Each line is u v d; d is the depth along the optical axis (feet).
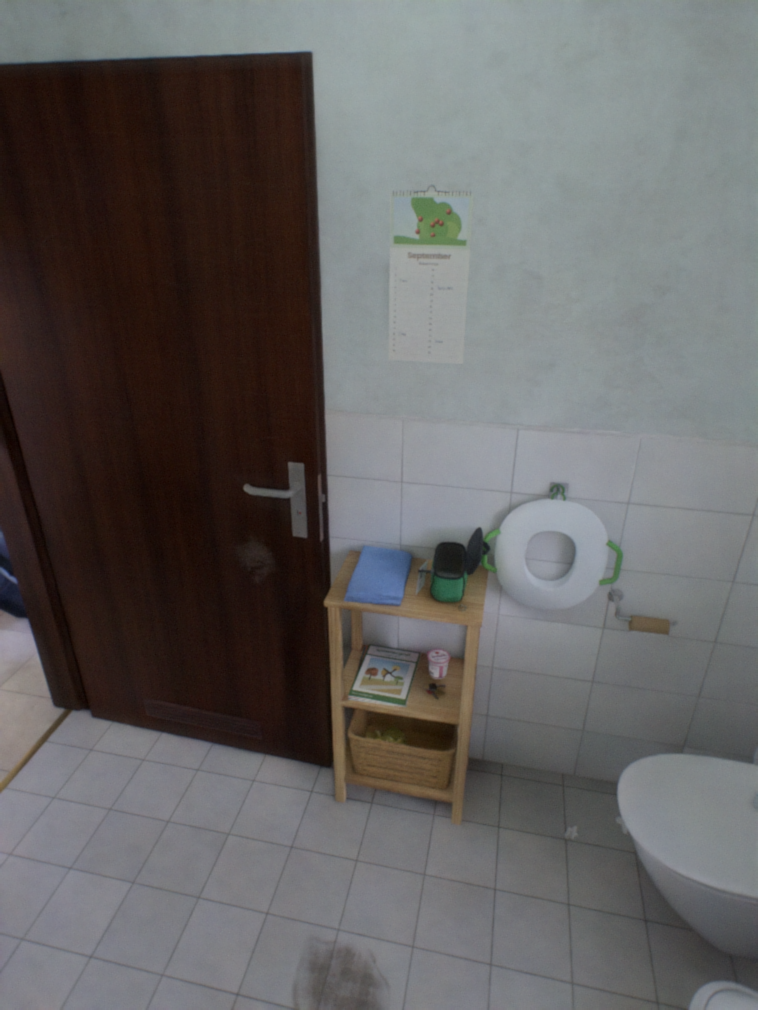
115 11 4.759
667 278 4.766
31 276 5.386
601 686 6.491
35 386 5.867
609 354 5.086
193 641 6.803
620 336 5.011
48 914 5.737
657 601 5.941
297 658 6.543
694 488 5.405
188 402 5.546
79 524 6.474
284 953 5.457
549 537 5.887
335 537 6.386
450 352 5.316
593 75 4.326
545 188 4.676
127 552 6.480
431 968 5.358
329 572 6.082
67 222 5.099
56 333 5.568
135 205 4.904
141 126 4.640
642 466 5.416
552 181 4.648
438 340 5.294
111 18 4.785
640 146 4.444
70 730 7.647
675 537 5.630
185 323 5.229
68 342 5.578
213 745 7.454
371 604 5.573
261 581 6.217
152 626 6.855
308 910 5.778
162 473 5.944
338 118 4.759
